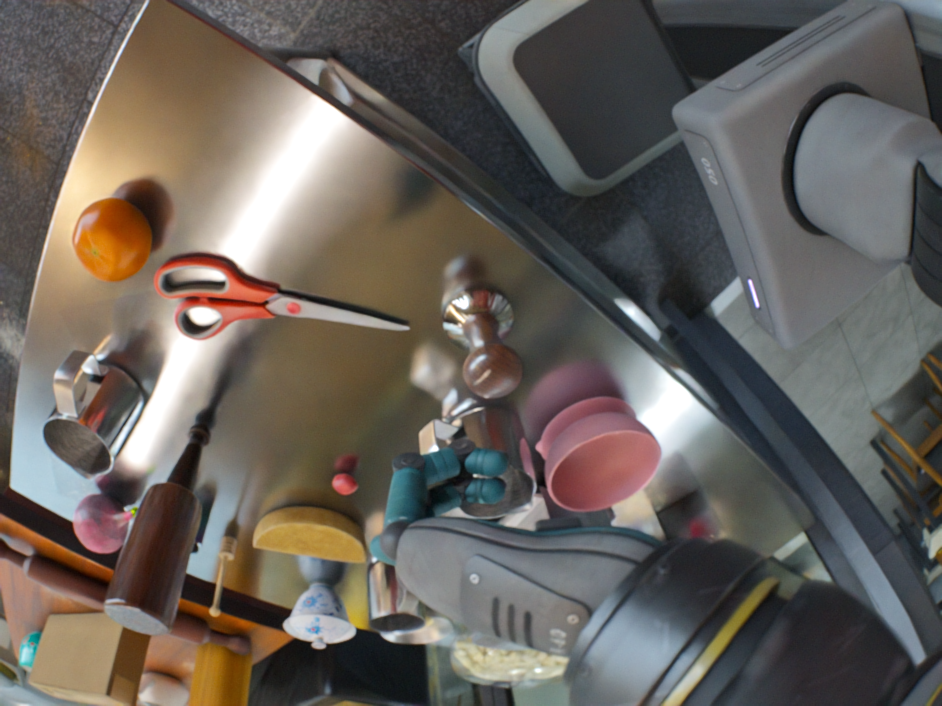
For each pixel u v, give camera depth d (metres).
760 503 0.665
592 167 0.900
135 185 0.301
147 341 0.378
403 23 0.903
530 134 0.894
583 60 0.775
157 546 0.299
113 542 0.450
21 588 0.615
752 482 0.621
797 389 1.740
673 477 0.577
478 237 0.364
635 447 0.498
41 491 0.476
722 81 0.334
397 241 0.359
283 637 0.719
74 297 0.342
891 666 0.055
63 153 0.921
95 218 0.268
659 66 0.787
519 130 0.912
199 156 0.299
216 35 0.253
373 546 0.200
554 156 0.907
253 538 0.553
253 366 0.407
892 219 0.255
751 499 0.651
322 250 0.355
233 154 0.303
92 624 0.637
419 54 0.948
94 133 0.272
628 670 0.082
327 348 0.406
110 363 0.385
